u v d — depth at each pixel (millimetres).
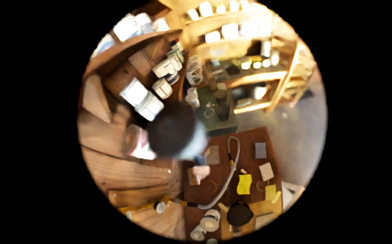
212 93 699
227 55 916
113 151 157
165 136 102
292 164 715
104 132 143
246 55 889
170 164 201
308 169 523
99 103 92
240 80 750
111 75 172
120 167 160
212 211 280
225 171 409
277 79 745
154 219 158
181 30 573
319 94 865
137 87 193
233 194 323
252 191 297
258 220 176
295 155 752
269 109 1228
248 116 1394
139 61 302
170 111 124
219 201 321
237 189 315
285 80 668
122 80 220
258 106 1129
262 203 237
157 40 299
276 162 326
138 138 169
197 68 705
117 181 130
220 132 592
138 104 215
